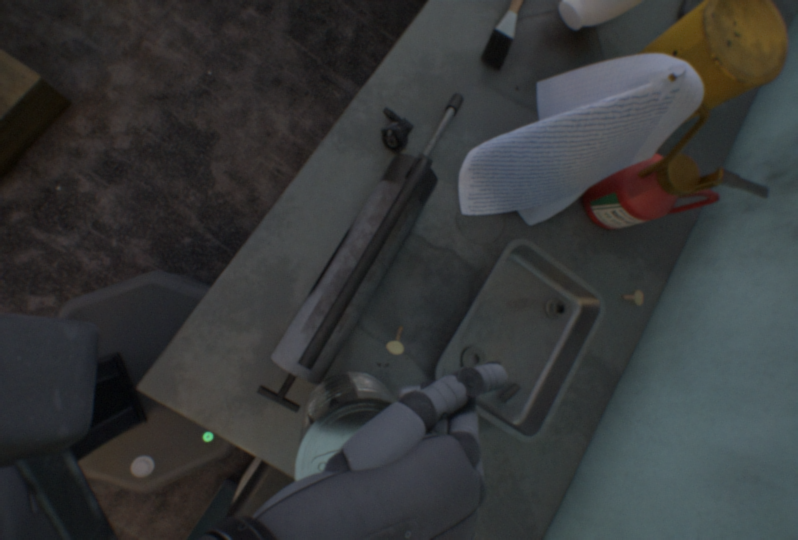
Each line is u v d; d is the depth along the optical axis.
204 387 0.344
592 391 0.433
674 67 0.254
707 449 0.323
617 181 0.396
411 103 0.412
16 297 1.003
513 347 0.413
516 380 0.411
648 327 0.456
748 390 0.323
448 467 0.150
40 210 1.031
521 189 0.389
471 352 0.397
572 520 0.393
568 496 0.413
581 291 0.416
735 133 0.514
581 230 0.447
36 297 1.013
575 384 0.429
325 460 0.260
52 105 1.020
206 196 1.128
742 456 0.299
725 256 0.421
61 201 1.044
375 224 0.335
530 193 0.390
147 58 1.123
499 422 0.373
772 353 0.324
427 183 0.354
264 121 1.184
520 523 0.401
